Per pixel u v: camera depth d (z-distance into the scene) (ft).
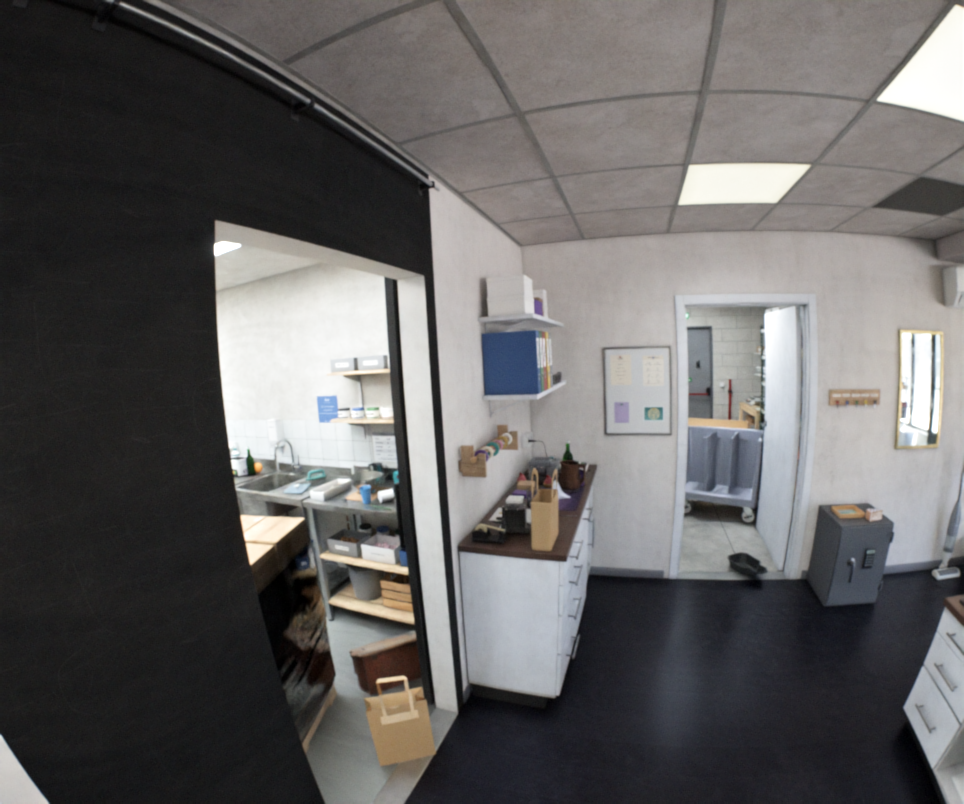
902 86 2.090
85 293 1.710
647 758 4.822
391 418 9.164
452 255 6.223
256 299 10.978
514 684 6.311
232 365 11.672
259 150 2.765
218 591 2.502
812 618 6.978
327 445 10.654
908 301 6.745
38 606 1.383
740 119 3.694
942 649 3.104
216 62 2.230
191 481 2.382
